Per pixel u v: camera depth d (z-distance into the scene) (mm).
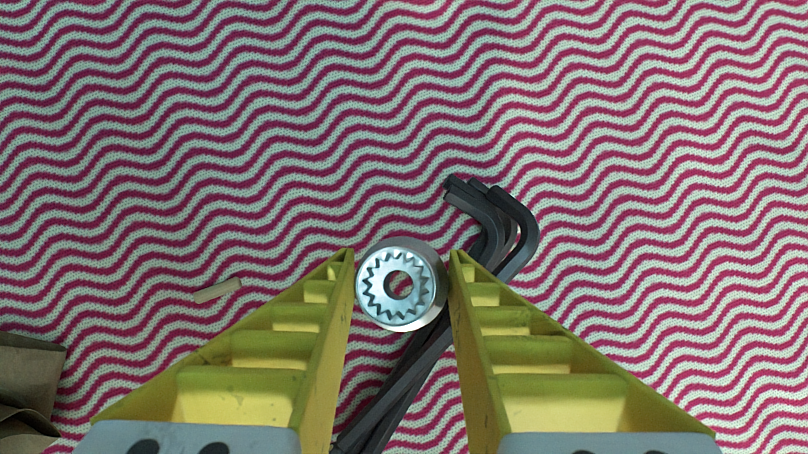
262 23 302
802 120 317
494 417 74
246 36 301
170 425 70
